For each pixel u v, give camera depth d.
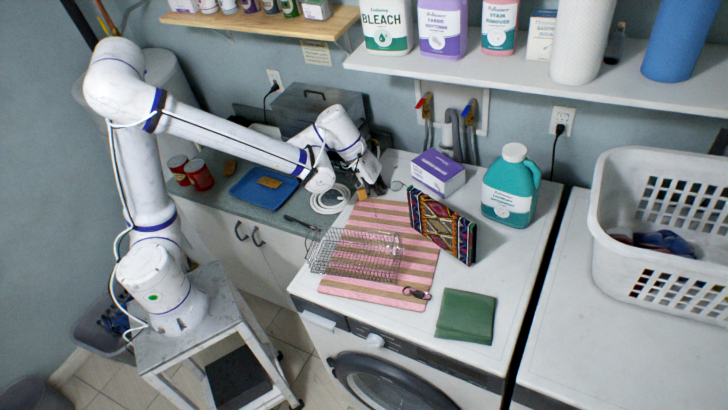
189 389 2.249
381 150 1.927
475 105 1.573
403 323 1.249
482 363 1.139
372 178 1.531
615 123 1.407
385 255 1.419
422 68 1.263
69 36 1.995
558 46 1.063
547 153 1.601
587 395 1.052
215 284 1.623
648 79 1.076
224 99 2.268
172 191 1.940
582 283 1.258
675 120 1.318
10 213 1.959
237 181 1.918
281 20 1.542
